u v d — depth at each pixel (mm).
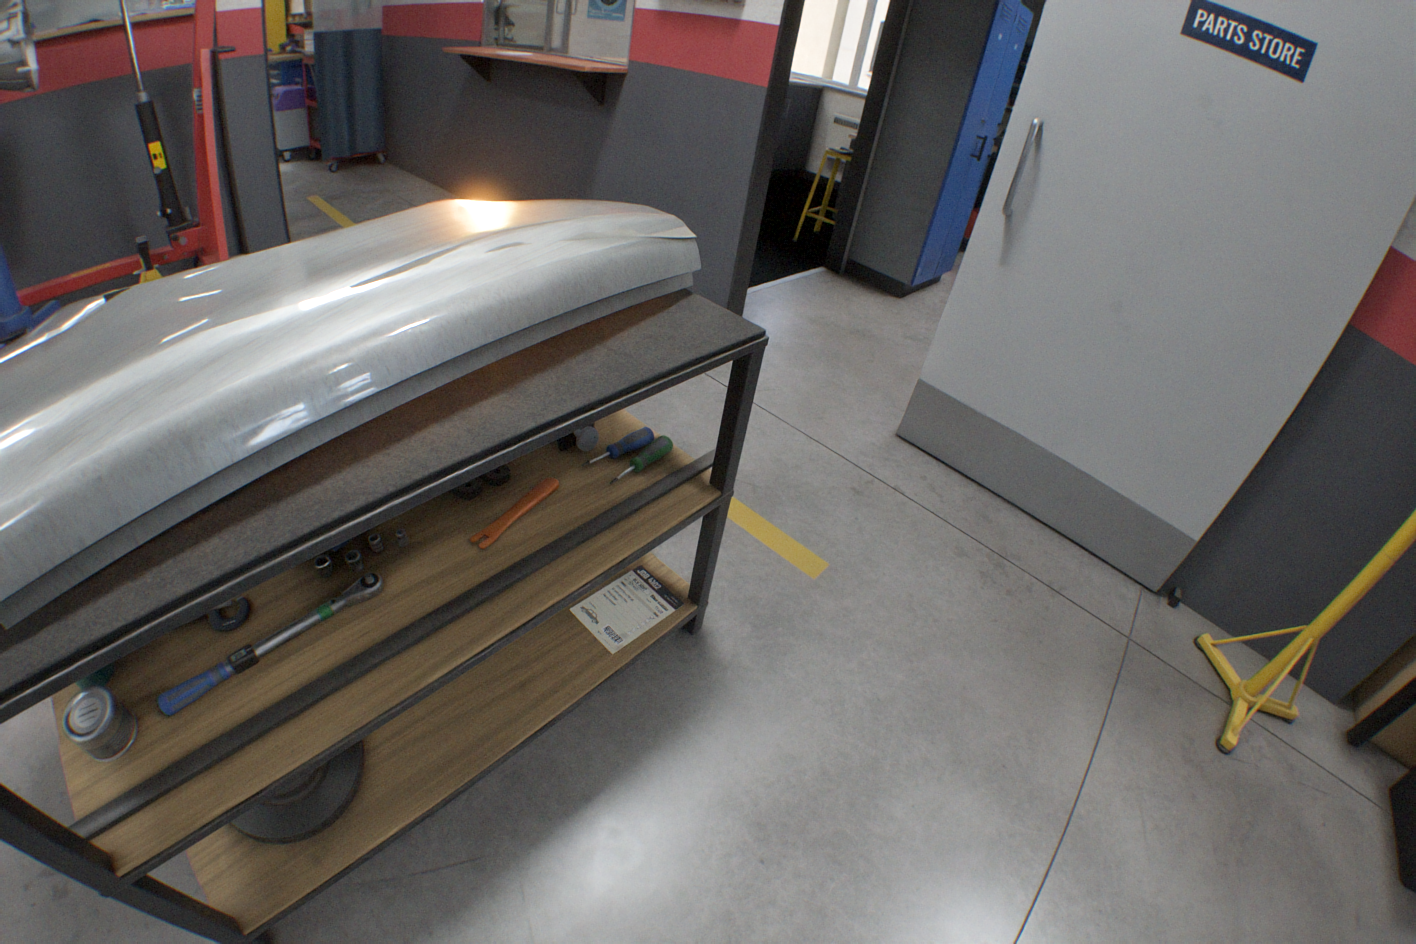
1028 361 1798
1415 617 1192
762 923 919
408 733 972
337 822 810
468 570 881
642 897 927
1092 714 1369
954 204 3223
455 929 812
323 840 780
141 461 386
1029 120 1495
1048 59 1382
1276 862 1023
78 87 1601
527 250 730
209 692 619
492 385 709
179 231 1999
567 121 2790
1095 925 935
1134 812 1148
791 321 2894
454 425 638
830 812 1111
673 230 952
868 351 2782
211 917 562
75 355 414
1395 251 1002
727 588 1546
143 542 411
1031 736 1304
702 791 1112
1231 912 933
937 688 1390
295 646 710
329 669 698
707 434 2056
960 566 1745
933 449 2158
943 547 1800
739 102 2142
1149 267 1444
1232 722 1325
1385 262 1030
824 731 1261
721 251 2504
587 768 1108
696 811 1076
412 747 953
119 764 502
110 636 351
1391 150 897
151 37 1750
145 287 513
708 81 2186
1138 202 1394
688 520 1072
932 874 1021
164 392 417
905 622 1544
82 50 1531
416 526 927
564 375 751
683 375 828
